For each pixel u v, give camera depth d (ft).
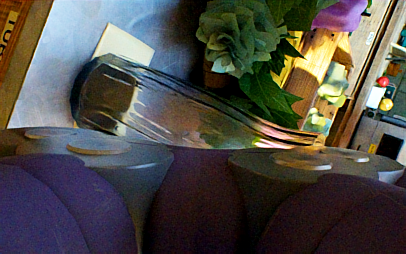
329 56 2.347
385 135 6.511
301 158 0.170
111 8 1.025
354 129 6.783
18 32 0.937
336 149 0.215
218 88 1.468
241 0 1.185
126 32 1.106
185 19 1.326
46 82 0.934
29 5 0.933
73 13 0.928
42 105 0.949
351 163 0.172
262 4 1.144
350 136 6.654
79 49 0.984
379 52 6.499
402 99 8.045
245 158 0.164
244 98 1.474
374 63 6.511
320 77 2.355
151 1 1.148
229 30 1.170
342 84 2.706
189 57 1.434
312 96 2.361
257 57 1.258
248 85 1.368
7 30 1.044
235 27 1.143
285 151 0.189
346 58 2.968
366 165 0.184
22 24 0.935
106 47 1.057
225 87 1.477
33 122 0.944
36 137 0.184
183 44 1.371
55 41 0.914
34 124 0.949
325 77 2.696
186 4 1.300
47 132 0.198
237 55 1.197
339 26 2.066
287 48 1.364
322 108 3.255
